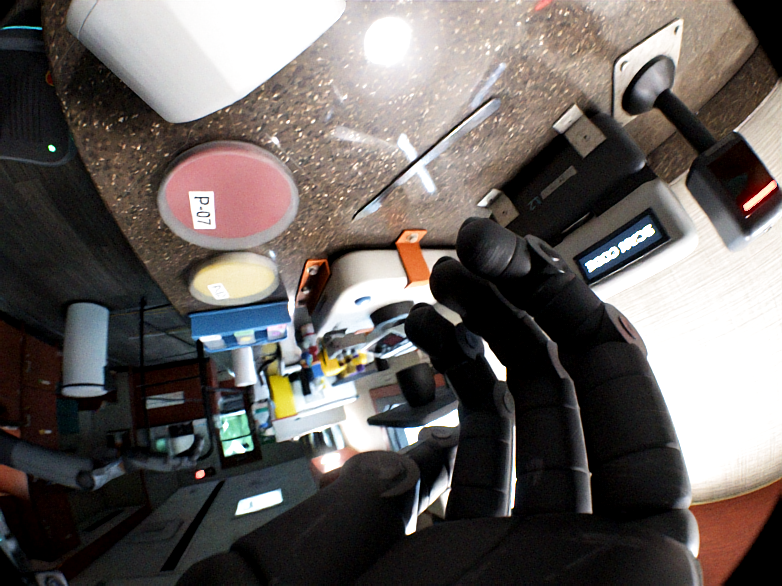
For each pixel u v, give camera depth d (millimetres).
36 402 1067
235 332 304
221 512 2241
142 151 99
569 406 52
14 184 471
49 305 1159
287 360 770
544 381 59
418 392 295
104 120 75
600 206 171
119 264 1215
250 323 306
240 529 1794
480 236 57
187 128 102
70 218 788
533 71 122
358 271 250
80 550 765
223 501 2619
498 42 102
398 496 51
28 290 934
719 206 93
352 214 218
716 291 190
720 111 126
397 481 56
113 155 92
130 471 348
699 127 96
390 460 64
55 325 1377
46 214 685
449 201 243
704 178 99
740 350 153
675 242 120
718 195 91
